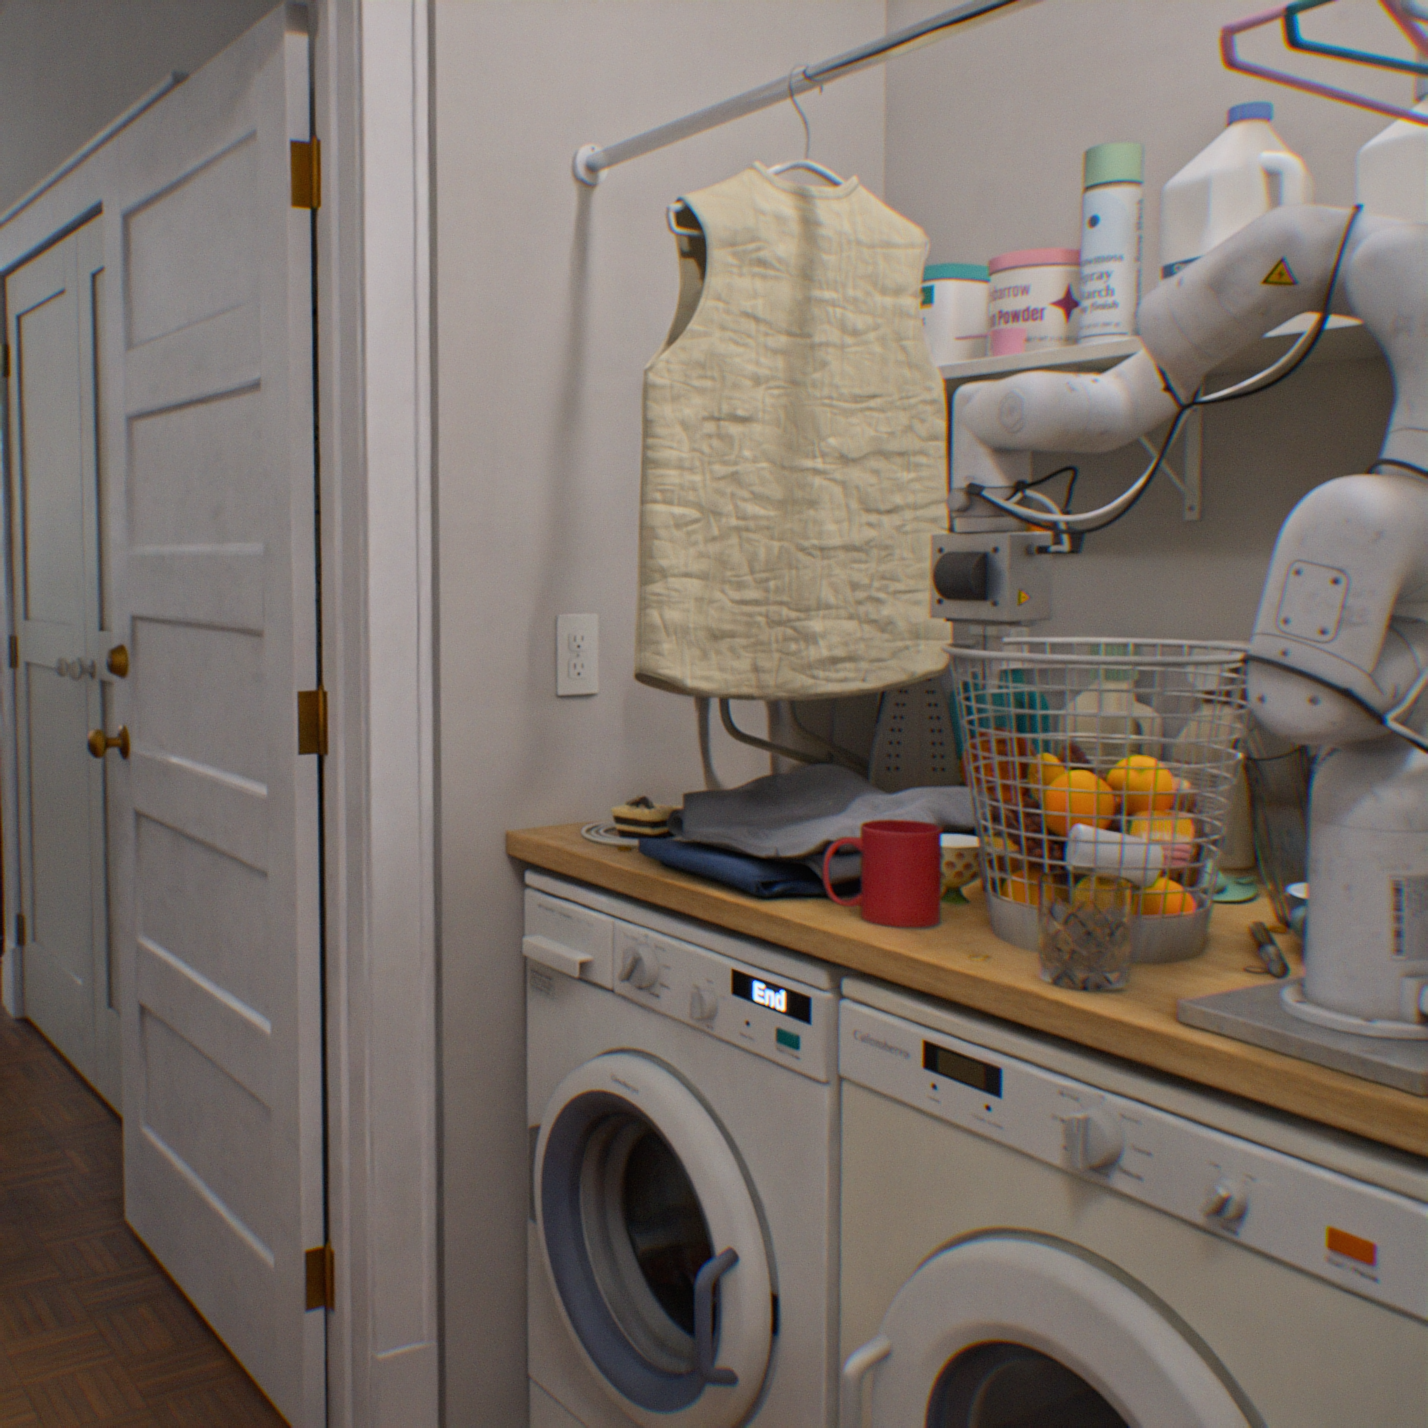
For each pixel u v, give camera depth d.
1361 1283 1.113
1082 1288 1.294
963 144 2.263
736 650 1.723
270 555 2.184
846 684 1.799
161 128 2.520
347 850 2.092
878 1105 1.542
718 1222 1.705
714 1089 1.771
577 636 2.166
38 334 3.891
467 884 2.109
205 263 2.397
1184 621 1.979
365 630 2.027
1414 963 1.159
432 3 2.016
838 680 1.792
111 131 3.140
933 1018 1.467
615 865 1.903
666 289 2.214
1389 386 1.742
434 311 2.045
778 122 2.296
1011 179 2.190
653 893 1.835
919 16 2.327
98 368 3.447
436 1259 2.143
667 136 1.962
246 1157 2.394
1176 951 1.439
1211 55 1.915
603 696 2.201
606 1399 1.993
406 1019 2.079
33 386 3.955
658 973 1.847
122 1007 2.909
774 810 1.920
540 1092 2.106
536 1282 2.135
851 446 1.779
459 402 2.060
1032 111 2.154
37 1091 3.687
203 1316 2.571
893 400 1.807
